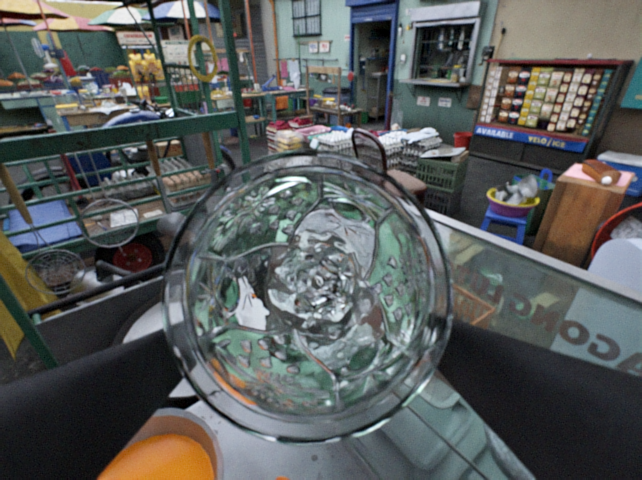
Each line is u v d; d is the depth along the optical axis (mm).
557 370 55
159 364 84
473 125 4849
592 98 3604
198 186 2085
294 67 5996
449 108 5053
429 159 2900
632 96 3280
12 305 714
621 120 3570
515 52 4131
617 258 1045
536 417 56
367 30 6254
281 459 479
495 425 70
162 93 8755
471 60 4490
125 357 71
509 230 2805
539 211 2603
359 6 5642
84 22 10411
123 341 746
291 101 7748
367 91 6816
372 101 7035
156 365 82
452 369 90
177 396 621
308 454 484
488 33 4298
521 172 4067
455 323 91
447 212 2982
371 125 6665
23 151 631
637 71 3197
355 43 6082
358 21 5736
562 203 2145
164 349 87
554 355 61
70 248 1786
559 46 3774
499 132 4254
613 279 1059
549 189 2501
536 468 57
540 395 56
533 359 61
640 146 3520
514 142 4176
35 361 1697
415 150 3285
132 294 853
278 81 8282
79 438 55
